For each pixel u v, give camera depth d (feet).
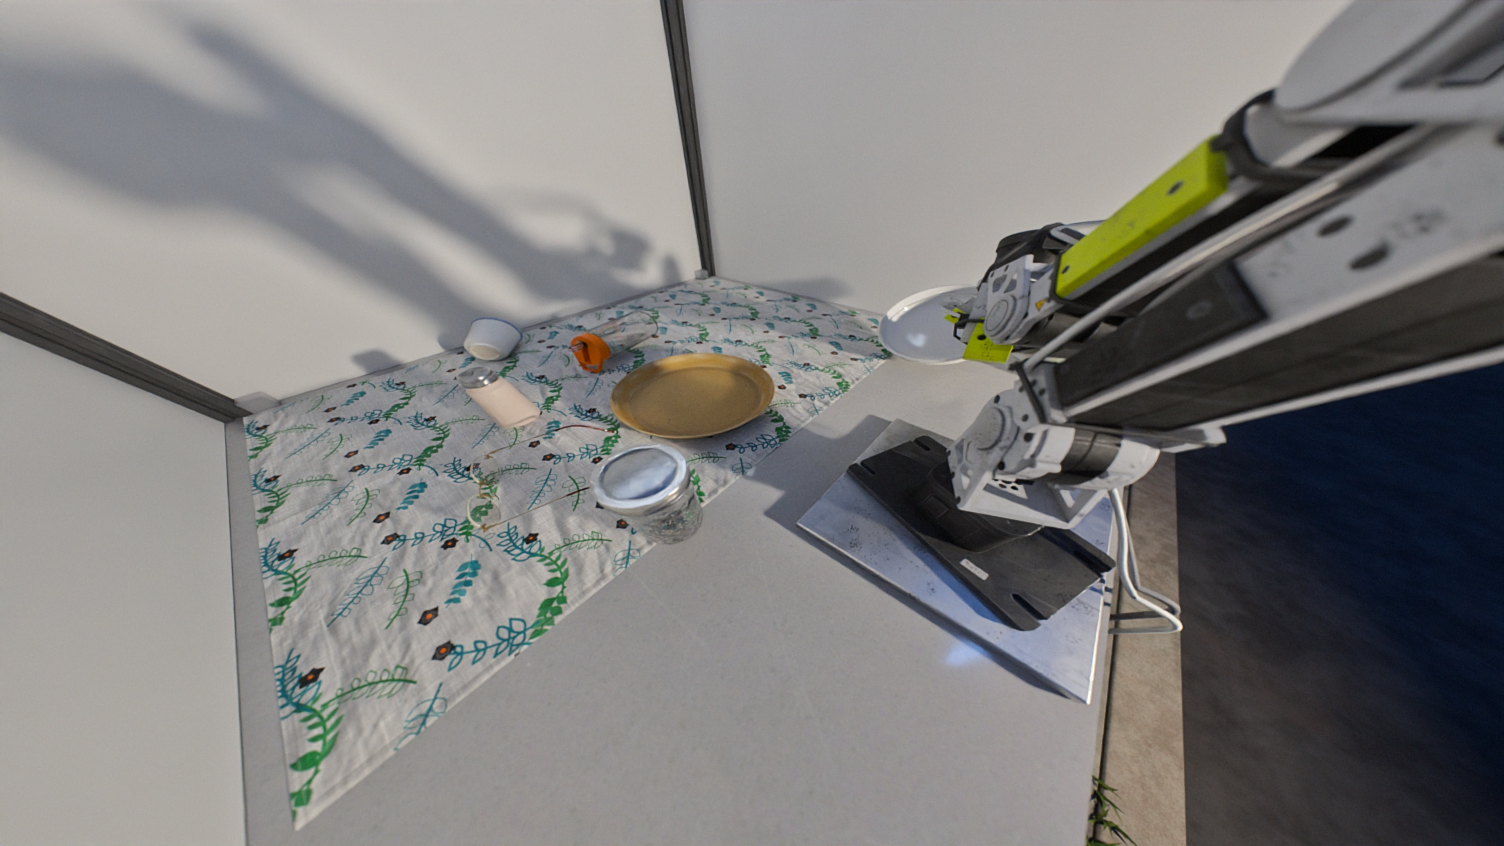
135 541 0.874
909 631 0.850
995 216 1.695
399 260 1.720
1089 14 1.169
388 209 1.595
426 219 1.705
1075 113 1.330
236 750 0.690
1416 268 0.262
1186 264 0.443
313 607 0.913
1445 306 0.288
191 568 0.920
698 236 2.929
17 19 0.923
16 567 0.677
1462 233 0.243
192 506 1.079
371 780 0.660
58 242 1.121
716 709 0.737
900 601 0.906
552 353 2.046
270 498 1.206
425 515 1.140
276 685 0.781
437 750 0.692
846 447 1.374
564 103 1.828
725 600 0.915
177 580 0.870
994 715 0.723
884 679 0.774
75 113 1.034
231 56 1.149
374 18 1.295
